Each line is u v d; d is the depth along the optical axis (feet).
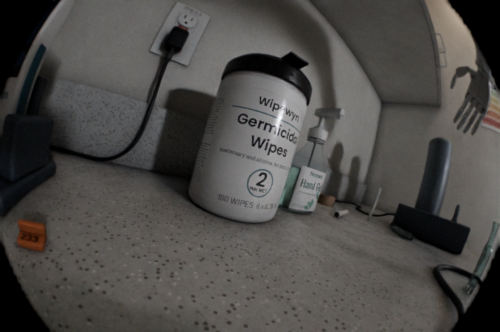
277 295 0.242
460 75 0.549
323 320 0.193
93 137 0.600
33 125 0.170
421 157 1.855
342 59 1.570
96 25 0.476
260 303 0.216
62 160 0.439
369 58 1.609
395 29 0.988
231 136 0.497
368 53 1.534
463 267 0.348
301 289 0.268
